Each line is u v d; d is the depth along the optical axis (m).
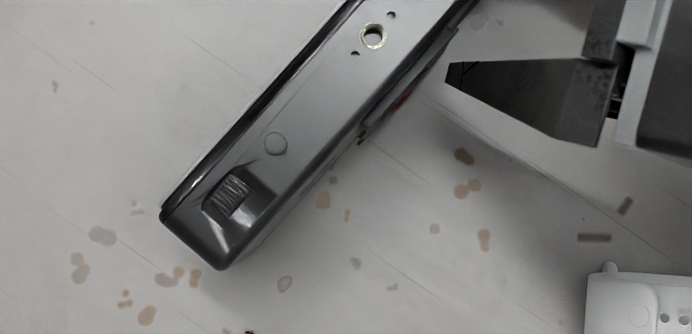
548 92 0.271
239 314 0.414
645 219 0.416
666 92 0.248
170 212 0.325
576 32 0.418
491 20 0.418
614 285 0.365
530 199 0.416
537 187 0.416
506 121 0.417
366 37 0.333
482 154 0.416
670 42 0.249
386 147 0.416
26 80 0.416
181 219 0.325
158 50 0.417
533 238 0.415
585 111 0.258
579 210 0.416
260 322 0.414
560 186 0.416
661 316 0.411
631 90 0.253
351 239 0.415
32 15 0.417
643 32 0.248
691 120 0.244
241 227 0.326
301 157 0.325
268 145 0.325
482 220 0.415
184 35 0.417
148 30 0.417
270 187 0.325
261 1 0.418
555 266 0.415
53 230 0.415
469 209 0.415
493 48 0.417
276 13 0.418
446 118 0.416
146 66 0.417
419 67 0.336
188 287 0.414
